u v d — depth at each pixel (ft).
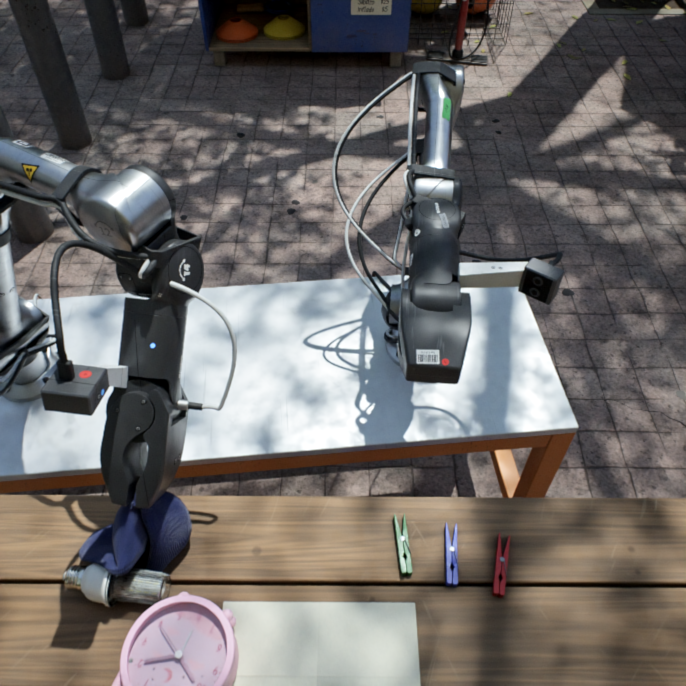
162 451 2.133
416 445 3.320
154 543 2.285
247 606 2.316
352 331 3.789
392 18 9.038
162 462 2.138
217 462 3.254
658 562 2.426
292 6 10.176
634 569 2.409
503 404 3.441
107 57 9.171
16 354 3.276
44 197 2.022
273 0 10.328
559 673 2.174
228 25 9.516
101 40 9.002
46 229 6.983
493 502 2.589
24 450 3.251
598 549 2.460
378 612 2.303
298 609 2.309
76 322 3.836
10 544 2.472
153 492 2.163
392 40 9.266
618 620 2.288
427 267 2.590
